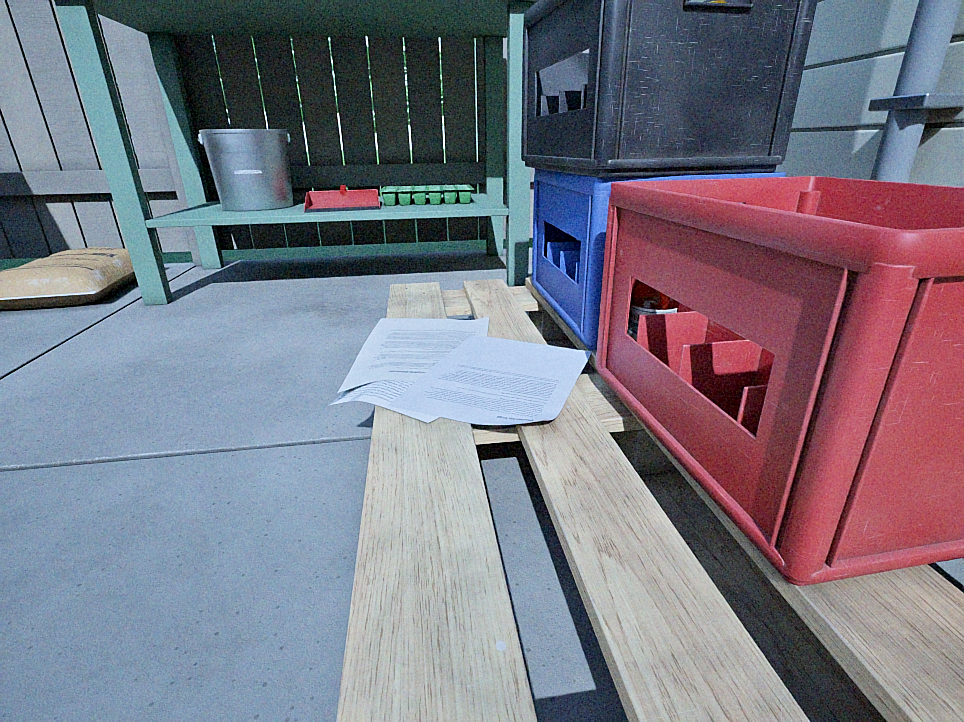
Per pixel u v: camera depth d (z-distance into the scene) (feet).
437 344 2.787
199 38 6.050
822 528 1.141
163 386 3.423
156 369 3.687
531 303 3.759
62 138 6.244
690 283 1.568
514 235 5.453
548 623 1.697
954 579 1.841
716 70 2.200
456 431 1.952
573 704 1.452
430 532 1.447
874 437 1.063
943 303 0.976
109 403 3.207
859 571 1.224
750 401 1.387
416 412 2.085
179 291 5.673
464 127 6.855
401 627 1.164
